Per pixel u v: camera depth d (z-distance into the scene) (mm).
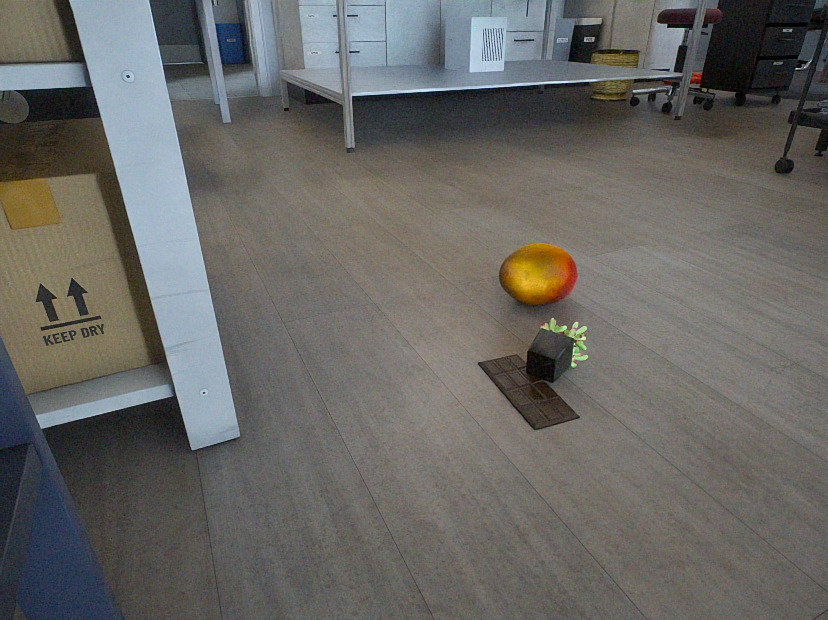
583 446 705
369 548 572
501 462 681
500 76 2732
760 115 3013
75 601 410
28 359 629
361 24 3360
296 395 804
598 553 565
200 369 652
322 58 3350
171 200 556
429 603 518
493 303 1058
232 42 6496
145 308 665
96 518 608
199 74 5431
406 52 3552
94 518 608
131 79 495
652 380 832
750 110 3173
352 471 669
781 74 3254
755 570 547
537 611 510
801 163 2038
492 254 1276
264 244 1341
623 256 1261
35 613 400
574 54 4225
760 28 3087
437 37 3596
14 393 326
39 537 374
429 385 824
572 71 2954
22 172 581
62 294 615
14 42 485
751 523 597
